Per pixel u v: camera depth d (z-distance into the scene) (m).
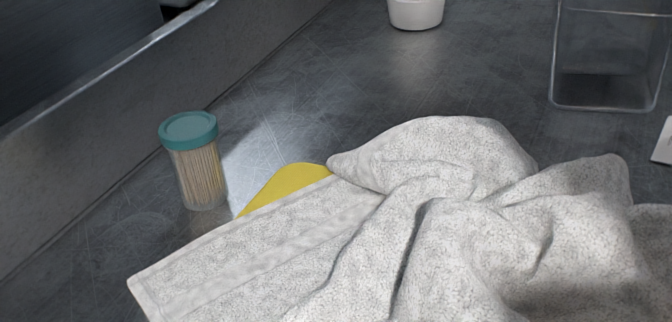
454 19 0.822
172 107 0.630
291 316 0.388
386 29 0.815
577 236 0.351
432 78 0.692
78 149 0.529
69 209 0.531
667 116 0.589
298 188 0.539
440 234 0.348
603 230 0.351
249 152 0.602
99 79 0.537
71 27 0.608
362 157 0.494
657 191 0.501
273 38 0.784
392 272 0.401
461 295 0.324
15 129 0.473
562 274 0.356
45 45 0.585
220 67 0.693
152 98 0.601
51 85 0.599
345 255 0.402
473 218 0.361
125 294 0.459
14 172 0.476
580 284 0.359
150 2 0.700
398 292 0.366
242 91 0.707
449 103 0.644
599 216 0.355
